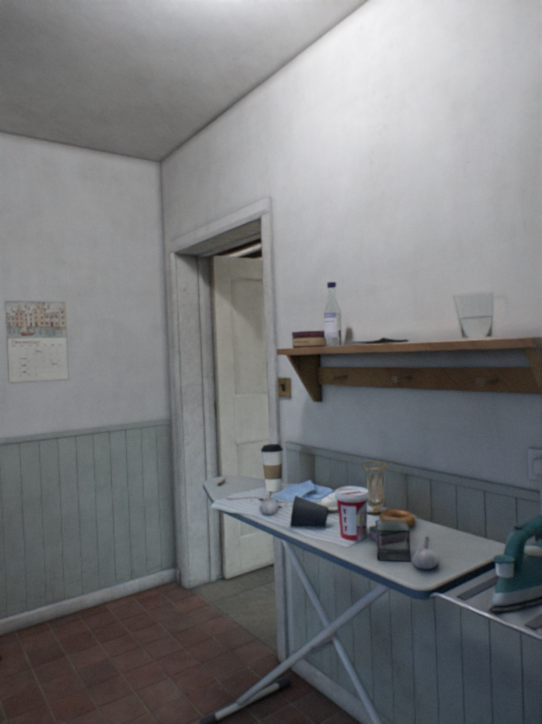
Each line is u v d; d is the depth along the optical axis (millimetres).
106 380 3045
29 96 2381
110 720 2025
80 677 2311
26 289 2801
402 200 1730
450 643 1636
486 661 1536
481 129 1491
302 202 2149
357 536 1416
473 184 1518
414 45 1668
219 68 2210
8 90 2321
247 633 2613
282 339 2296
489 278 1488
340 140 1956
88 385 2985
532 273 1388
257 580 3214
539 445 1390
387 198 1782
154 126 2744
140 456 3153
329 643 1687
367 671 1938
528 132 1382
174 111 2584
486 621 1531
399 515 1544
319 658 2163
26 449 2784
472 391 1546
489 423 1506
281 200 2264
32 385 2812
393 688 1837
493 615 1038
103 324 3040
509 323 1445
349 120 1914
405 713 1796
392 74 1744
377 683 1899
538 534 1229
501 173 1447
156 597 3041
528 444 1414
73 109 2522
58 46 2010
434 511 1666
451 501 1613
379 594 1416
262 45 2056
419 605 1729
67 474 2905
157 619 2786
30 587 2785
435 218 1628
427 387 1653
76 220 2959
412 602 1753
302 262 2164
